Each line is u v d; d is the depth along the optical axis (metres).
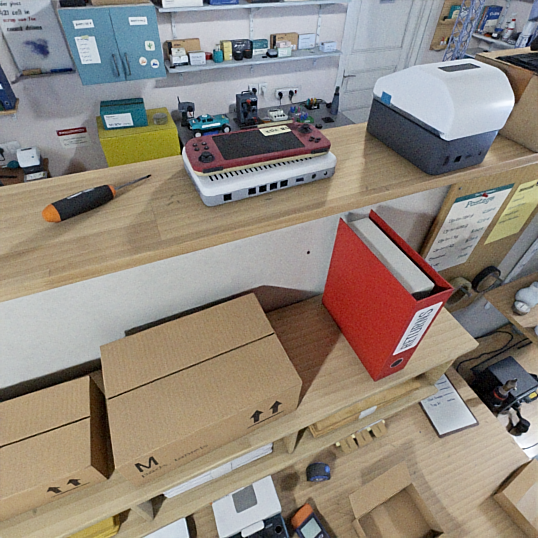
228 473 0.675
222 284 0.596
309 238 0.608
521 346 1.495
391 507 0.994
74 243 0.418
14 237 0.423
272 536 0.877
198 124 2.531
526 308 1.061
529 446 1.214
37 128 2.513
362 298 0.564
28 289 0.378
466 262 0.906
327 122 2.895
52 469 0.432
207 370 0.499
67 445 0.452
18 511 0.449
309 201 0.491
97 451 0.472
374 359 0.580
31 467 0.433
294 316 0.695
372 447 1.109
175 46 2.452
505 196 0.753
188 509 0.633
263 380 0.490
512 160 0.593
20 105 2.382
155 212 0.465
